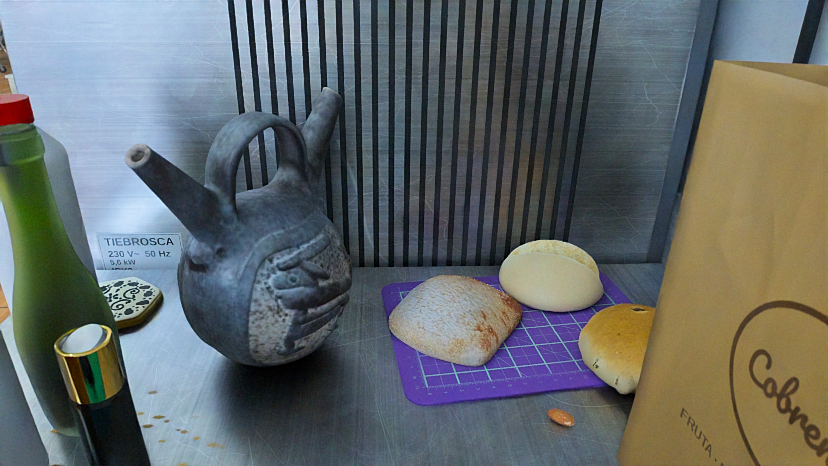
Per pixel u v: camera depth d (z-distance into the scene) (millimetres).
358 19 509
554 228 613
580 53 535
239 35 509
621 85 550
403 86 538
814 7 436
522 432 395
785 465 226
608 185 596
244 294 386
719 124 263
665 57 541
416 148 565
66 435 380
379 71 531
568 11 517
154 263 602
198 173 562
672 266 305
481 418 407
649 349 331
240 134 375
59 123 532
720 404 273
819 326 210
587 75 544
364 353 472
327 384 436
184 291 410
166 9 495
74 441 376
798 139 222
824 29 448
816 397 211
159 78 520
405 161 570
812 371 213
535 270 532
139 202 572
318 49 519
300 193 440
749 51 546
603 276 593
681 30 530
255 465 363
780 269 232
